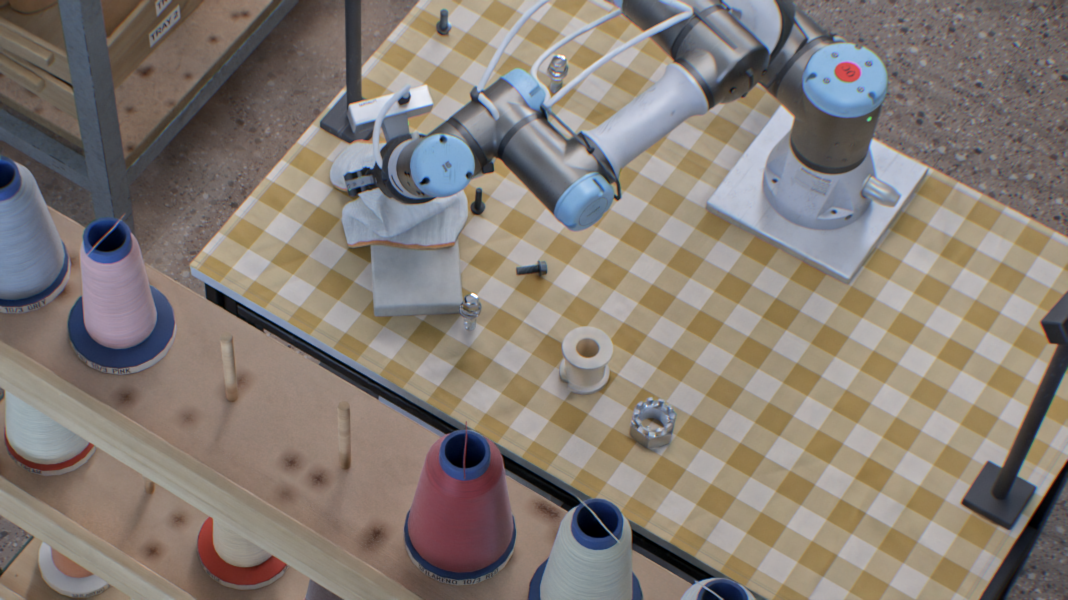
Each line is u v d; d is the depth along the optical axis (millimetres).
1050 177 3766
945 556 2619
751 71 2480
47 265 1641
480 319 2764
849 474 2668
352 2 2696
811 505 2649
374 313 2761
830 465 2673
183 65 3589
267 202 2842
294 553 1566
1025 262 2803
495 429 2694
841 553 2621
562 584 1497
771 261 2803
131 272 1572
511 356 2740
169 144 3793
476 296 2714
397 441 1613
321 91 3844
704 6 2499
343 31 3902
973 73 3863
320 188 2851
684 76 2477
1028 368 2734
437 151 2469
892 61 3875
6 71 3527
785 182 2782
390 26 3907
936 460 2676
